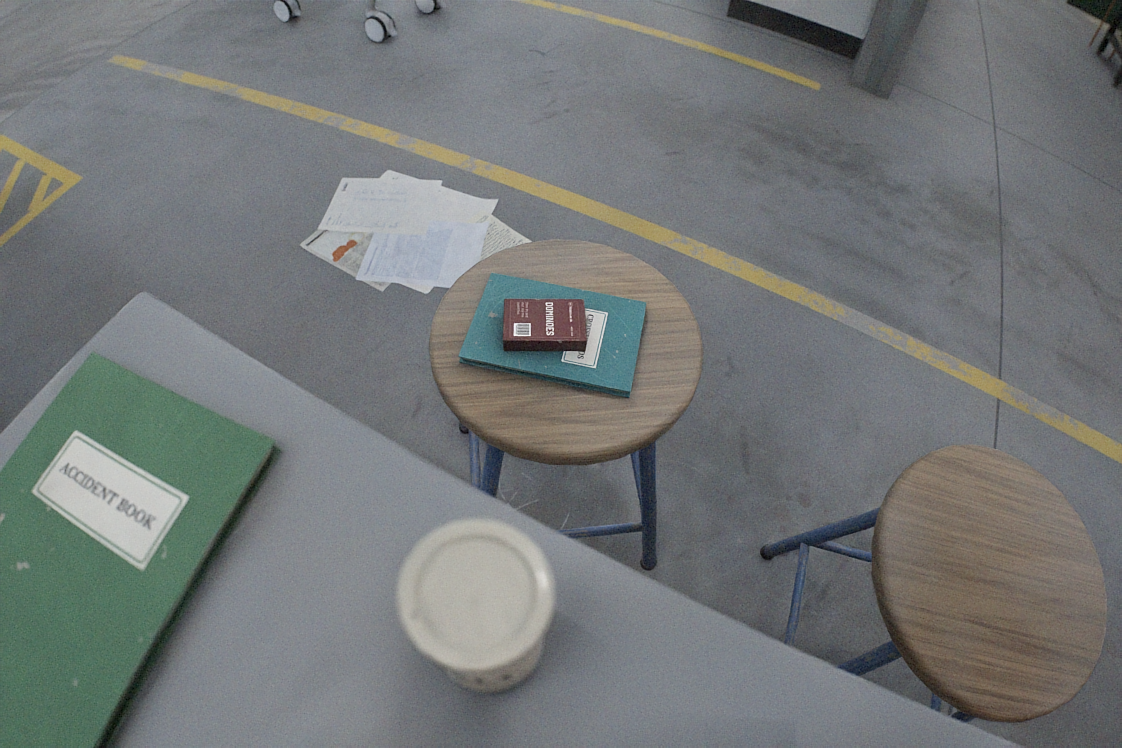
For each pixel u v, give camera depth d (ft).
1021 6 9.937
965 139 6.157
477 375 2.196
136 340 1.107
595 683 0.797
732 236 4.873
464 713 0.768
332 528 0.913
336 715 0.754
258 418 1.019
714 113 5.968
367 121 5.697
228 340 4.118
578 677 0.802
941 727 0.745
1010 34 8.674
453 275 4.509
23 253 4.638
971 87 7.036
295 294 4.376
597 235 4.807
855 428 3.863
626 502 3.539
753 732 0.756
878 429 3.862
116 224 4.838
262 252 4.626
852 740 0.743
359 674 0.790
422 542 0.627
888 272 4.737
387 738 0.742
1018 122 6.614
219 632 0.806
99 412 0.964
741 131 5.799
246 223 4.824
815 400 3.982
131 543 0.833
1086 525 3.431
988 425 3.898
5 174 5.383
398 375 3.994
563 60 6.491
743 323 4.344
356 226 4.796
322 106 5.874
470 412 2.106
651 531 2.967
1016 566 1.801
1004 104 6.872
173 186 5.134
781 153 5.620
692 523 3.471
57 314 4.224
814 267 4.716
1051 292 4.749
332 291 4.399
